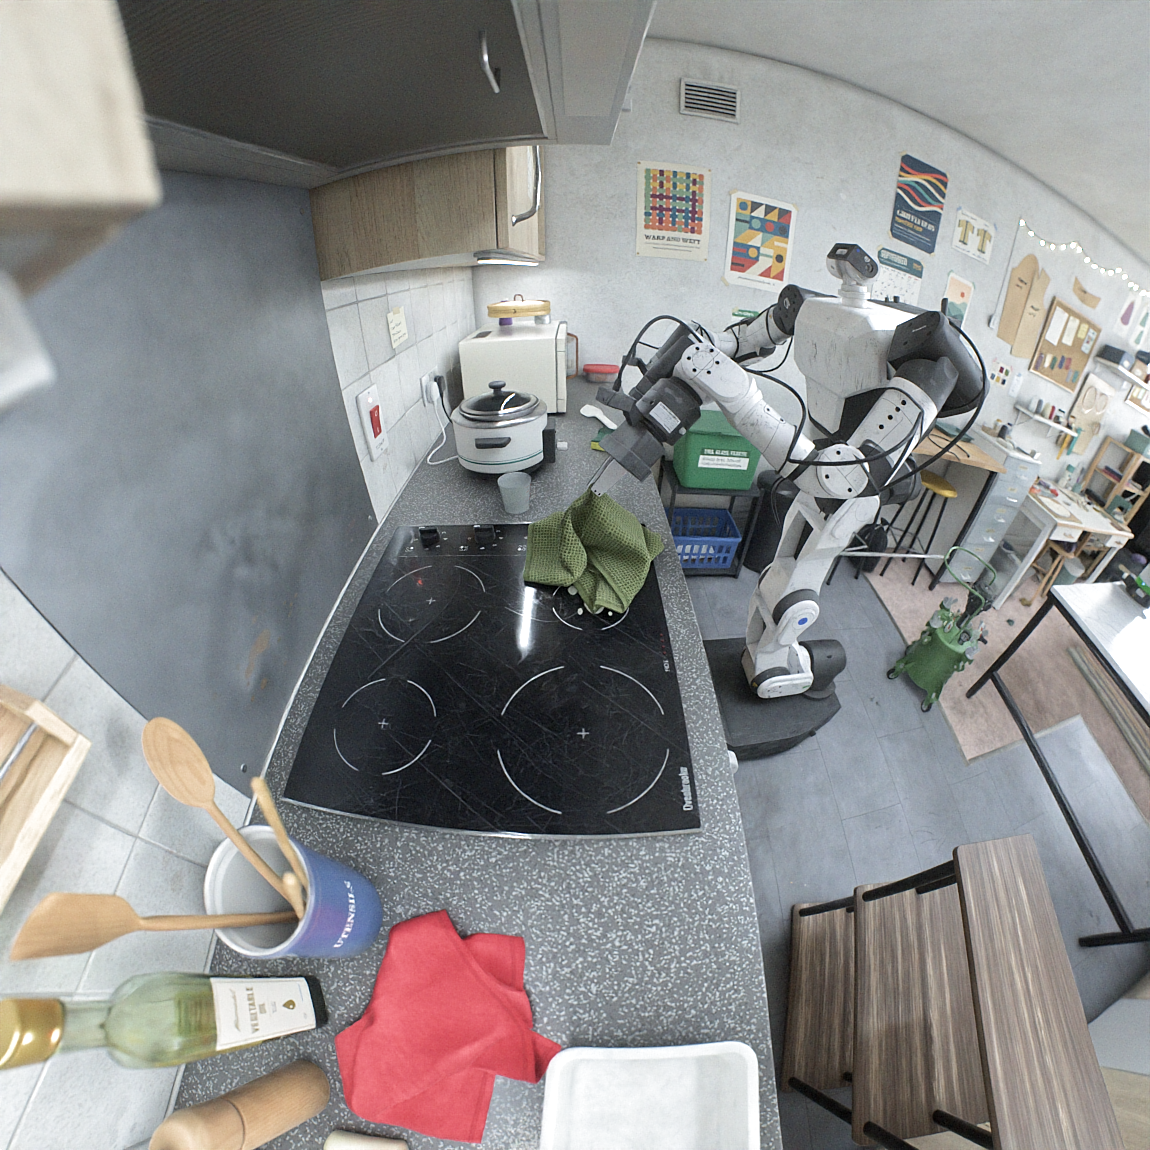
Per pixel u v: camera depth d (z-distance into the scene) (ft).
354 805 1.313
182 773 0.696
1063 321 3.520
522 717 1.651
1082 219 2.302
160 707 0.881
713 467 5.486
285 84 0.427
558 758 1.516
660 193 3.735
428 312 3.256
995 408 5.093
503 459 2.921
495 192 1.424
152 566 0.891
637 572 2.198
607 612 2.094
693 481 5.663
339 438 2.098
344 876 0.933
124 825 0.630
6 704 0.333
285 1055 0.572
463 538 2.561
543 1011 0.827
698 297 4.708
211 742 1.097
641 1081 0.632
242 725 1.292
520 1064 0.663
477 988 0.836
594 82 0.652
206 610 1.151
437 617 2.062
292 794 1.304
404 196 1.361
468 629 2.006
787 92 2.499
